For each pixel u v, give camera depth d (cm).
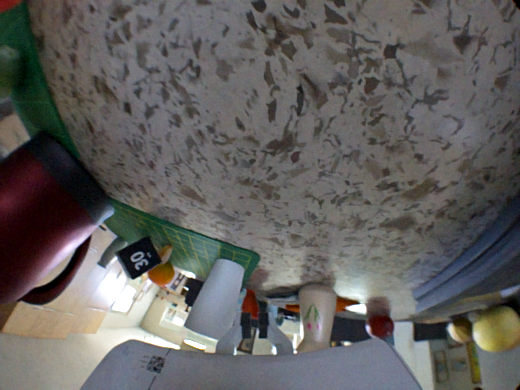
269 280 29.0
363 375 5.5
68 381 59.7
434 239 11.1
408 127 6.4
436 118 5.5
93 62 7.1
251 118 8.5
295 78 6.5
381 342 7.3
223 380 6.0
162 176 14.2
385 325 35.0
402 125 6.4
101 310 191.3
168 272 38.0
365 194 10.1
